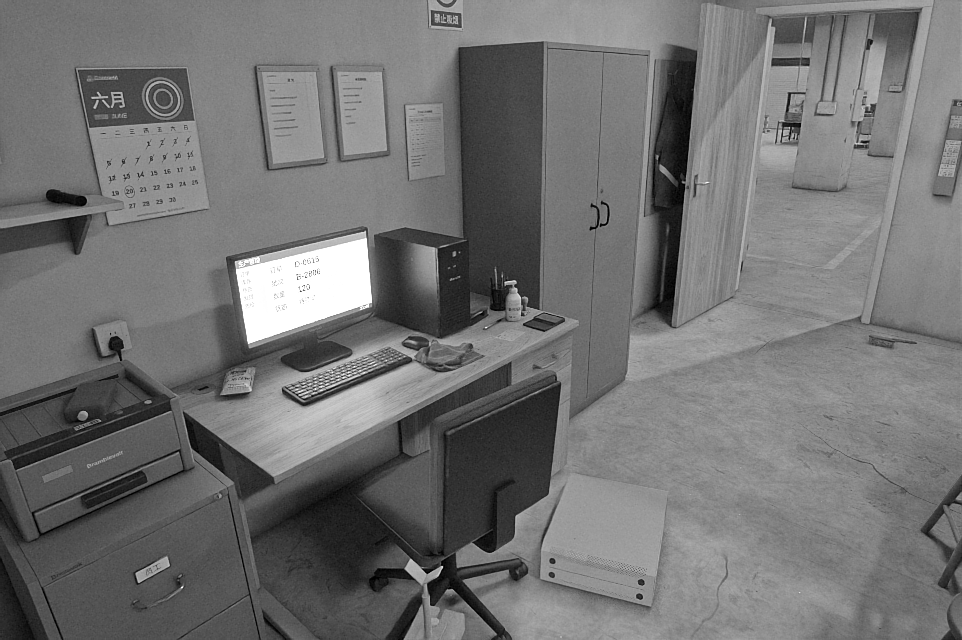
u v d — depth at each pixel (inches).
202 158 74.01
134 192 68.71
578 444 115.94
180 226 73.86
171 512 55.43
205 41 70.99
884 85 563.96
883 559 85.37
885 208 160.25
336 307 85.99
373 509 71.28
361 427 67.90
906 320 164.54
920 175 153.14
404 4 91.53
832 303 187.53
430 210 105.67
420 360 82.88
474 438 58.49
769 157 572.28
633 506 88.60
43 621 48.27
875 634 73.39
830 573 83.32
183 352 77.73
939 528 90.91
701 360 150.17
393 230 97.13
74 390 62.17
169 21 67.45
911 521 92.71
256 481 83.14
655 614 77.79
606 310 125.45
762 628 75.09
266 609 77.47
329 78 84.83
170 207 72.19
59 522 52.83
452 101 103.73
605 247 119.21
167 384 77.03
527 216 102.33
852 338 161.35
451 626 54.35
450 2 98.13
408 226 102.62
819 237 269.20
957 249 152.16
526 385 63.14
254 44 75.58
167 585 56.36
